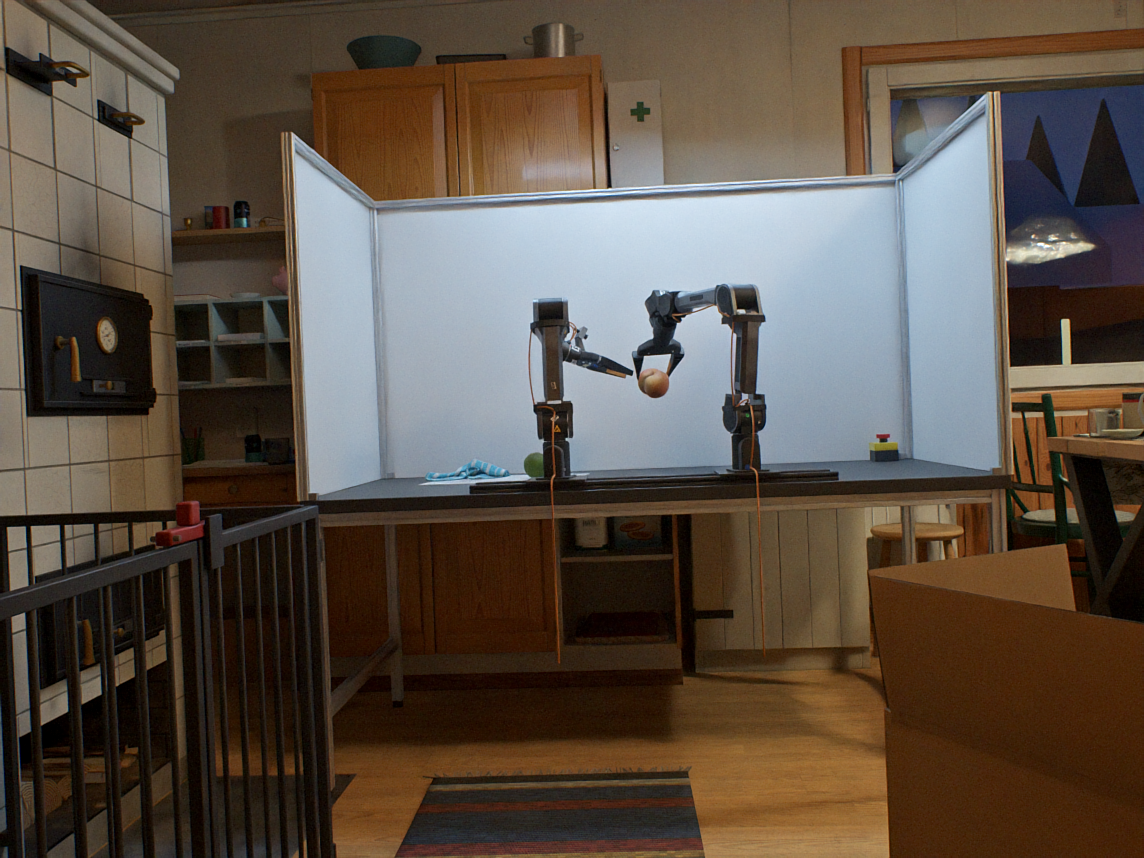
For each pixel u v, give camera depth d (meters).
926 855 1.282
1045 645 1.079
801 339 3.028
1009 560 1.480
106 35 2.229
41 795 0.929
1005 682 1.135
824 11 3.620
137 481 2.331
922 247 2.822
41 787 0.929
